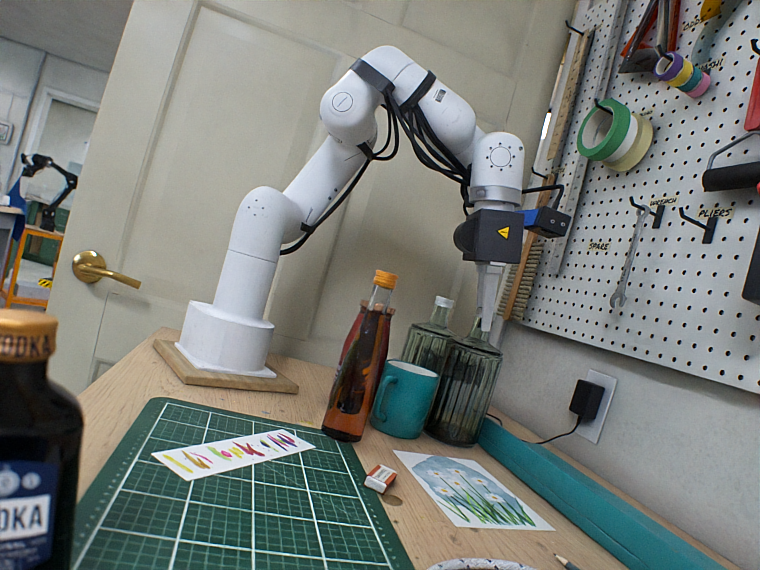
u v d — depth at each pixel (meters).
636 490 0.646
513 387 1.018
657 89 0.779
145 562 0.254
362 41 1.001
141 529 0.282
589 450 0.757
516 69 1.127
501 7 1.094
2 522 0.185
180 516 0.310
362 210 1.052
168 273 0.941
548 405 0.890
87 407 0.436
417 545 0.371
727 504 0.518
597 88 0.930
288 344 1.033
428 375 0.700
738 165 0.554
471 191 0.684
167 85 0.895
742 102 0.610
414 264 1.103
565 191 0.979
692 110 0.694
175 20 0.882
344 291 1.060
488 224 0.639
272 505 0.364
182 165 0.925
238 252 0.687
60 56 4.354
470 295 1.154
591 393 0.745
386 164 1.055
